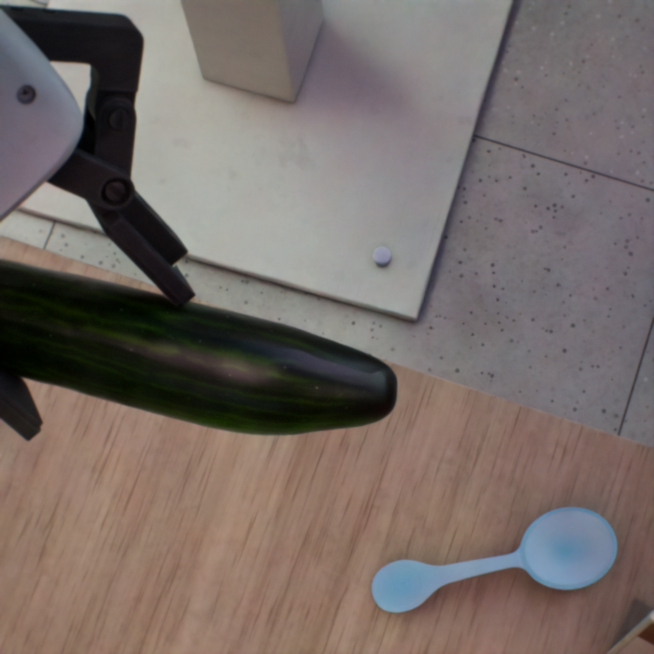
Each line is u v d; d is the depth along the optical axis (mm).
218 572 738
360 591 733
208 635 730
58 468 753
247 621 731
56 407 761
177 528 744
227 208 1567
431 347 1536
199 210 1568
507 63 1614
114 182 472
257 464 751
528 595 730
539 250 1559
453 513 742
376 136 1583
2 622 734
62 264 781
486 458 748
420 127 1584
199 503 747
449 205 1561
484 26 1612
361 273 1545
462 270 1556
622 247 1557
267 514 744
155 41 1618
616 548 723
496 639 726
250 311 1551
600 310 1541
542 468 746
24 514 748
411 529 740
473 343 1536
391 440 752
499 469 747
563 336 1535
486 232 1566
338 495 746
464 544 738
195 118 1594
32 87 435
